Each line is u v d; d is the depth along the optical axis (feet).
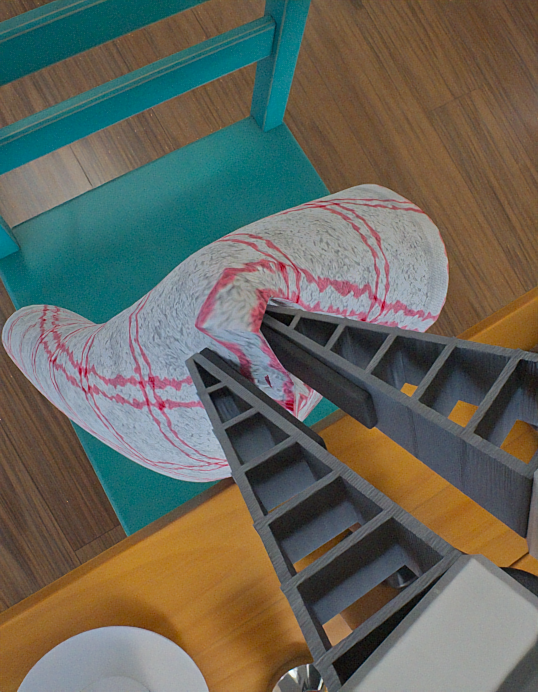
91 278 2.077
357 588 0.246
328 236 0.449
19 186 3.508
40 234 2.059
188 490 2.071
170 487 2.060
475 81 4.168
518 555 1.265
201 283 0.317
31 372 0.904
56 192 3.546
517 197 4.141
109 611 1.099
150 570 1.120
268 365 0.310
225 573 1.146
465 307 3.981
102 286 2.082
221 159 2.207
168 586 1.123
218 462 0.555
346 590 0.241
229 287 0.305
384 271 0.490
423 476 1.241
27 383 3.412
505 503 0.244
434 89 4.098
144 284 2.110
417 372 0.308
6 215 3.478
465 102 4.136
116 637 1.056
